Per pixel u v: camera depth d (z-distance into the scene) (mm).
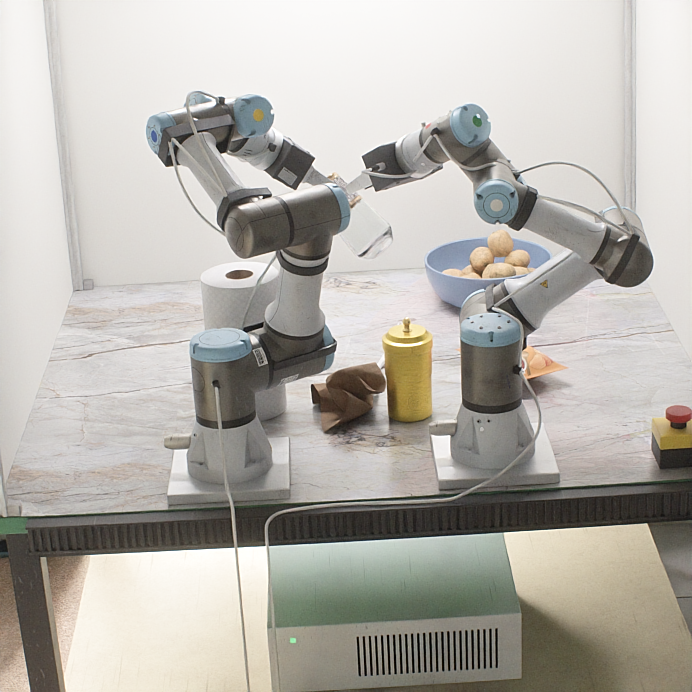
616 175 3311
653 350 2923
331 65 3213
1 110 2677
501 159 2496
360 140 3270
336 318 3137
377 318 3127
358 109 3247
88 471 2587
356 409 2693
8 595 3638
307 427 2700
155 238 3332
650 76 3071
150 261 3350
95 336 3112
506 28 3195
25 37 2925
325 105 3242
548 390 2788
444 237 3349
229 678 2877
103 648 2983
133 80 3212
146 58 3196
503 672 2825
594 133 3278
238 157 2601
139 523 2431
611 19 3194
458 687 2818
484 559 2956
